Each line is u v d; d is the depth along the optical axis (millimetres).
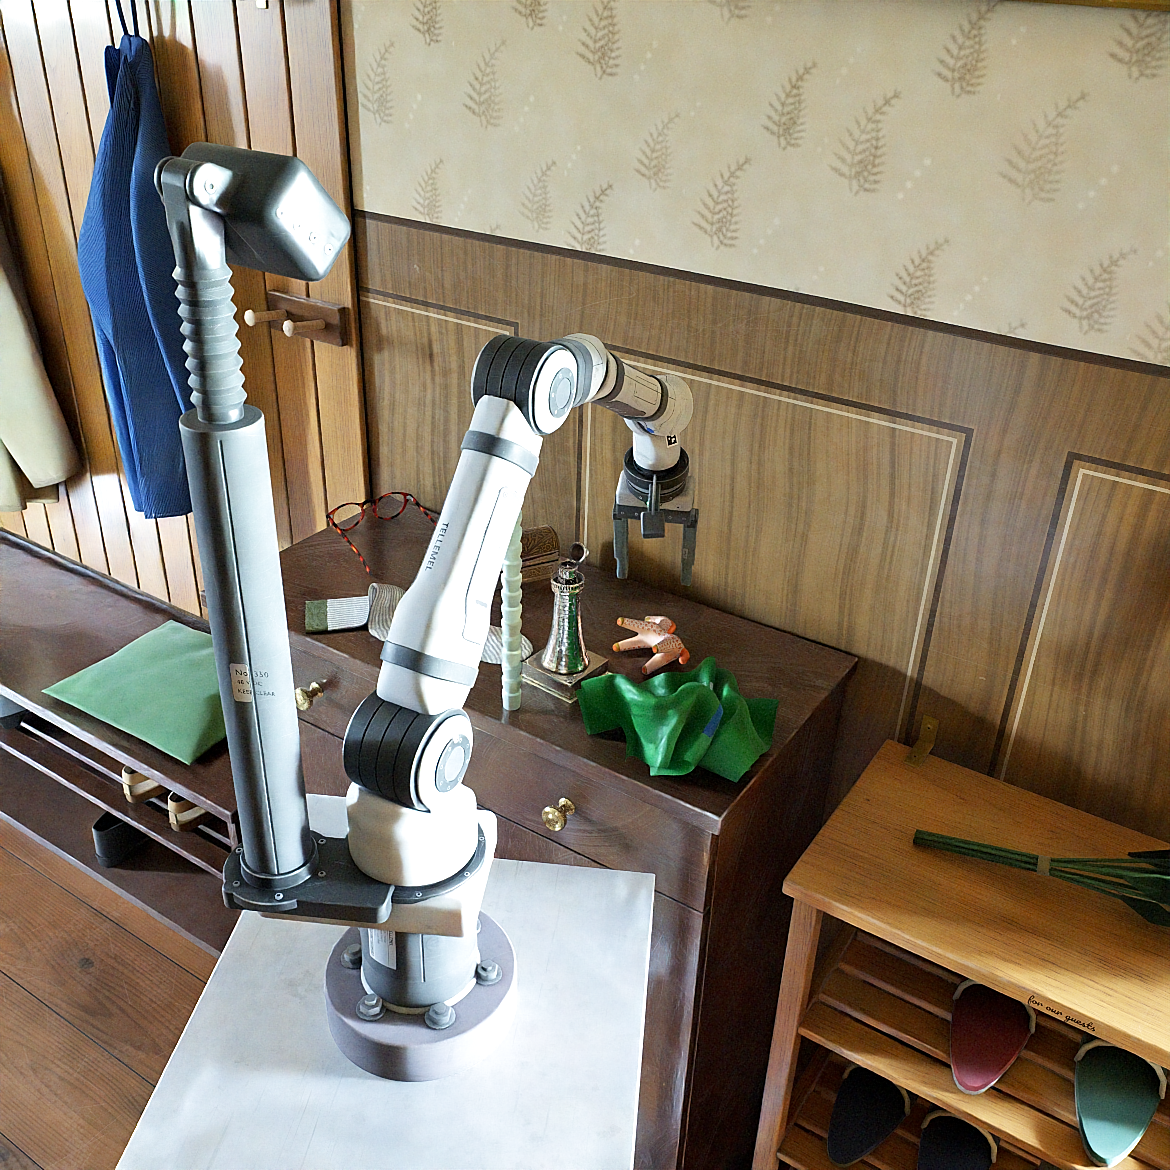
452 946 973
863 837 1317
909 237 1235
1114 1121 1245
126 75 1680
